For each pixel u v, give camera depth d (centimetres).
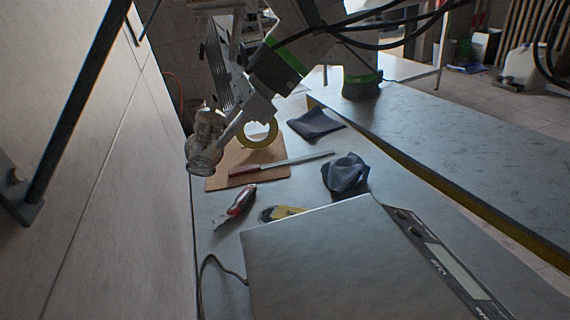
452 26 355.6
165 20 261.2
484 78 302.9
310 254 42.1
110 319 22.4
